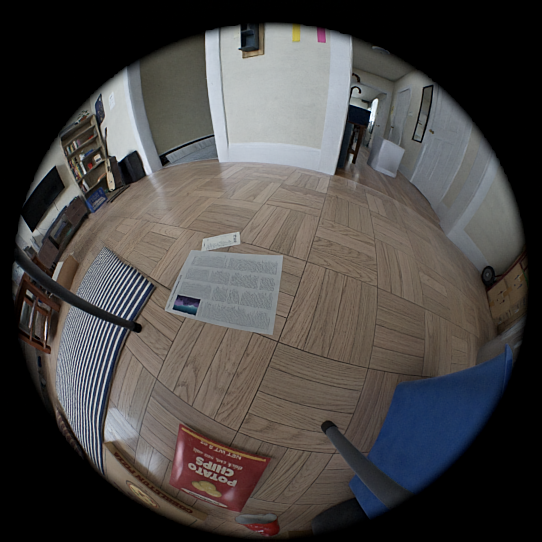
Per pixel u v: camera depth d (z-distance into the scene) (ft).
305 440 0.615
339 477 0.345
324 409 0.737
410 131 2.520
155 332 0.994
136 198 2.541
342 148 2.399
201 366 0.894
